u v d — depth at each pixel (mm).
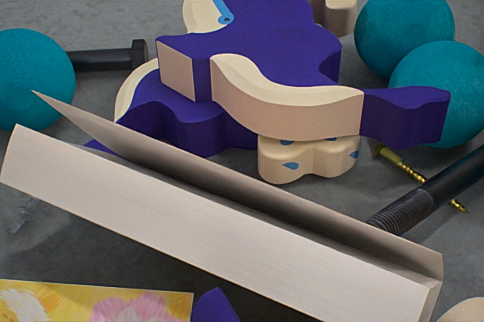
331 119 428
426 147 487
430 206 385
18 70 454
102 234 440
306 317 397
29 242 436
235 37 458
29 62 457
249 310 400
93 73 548
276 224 327
